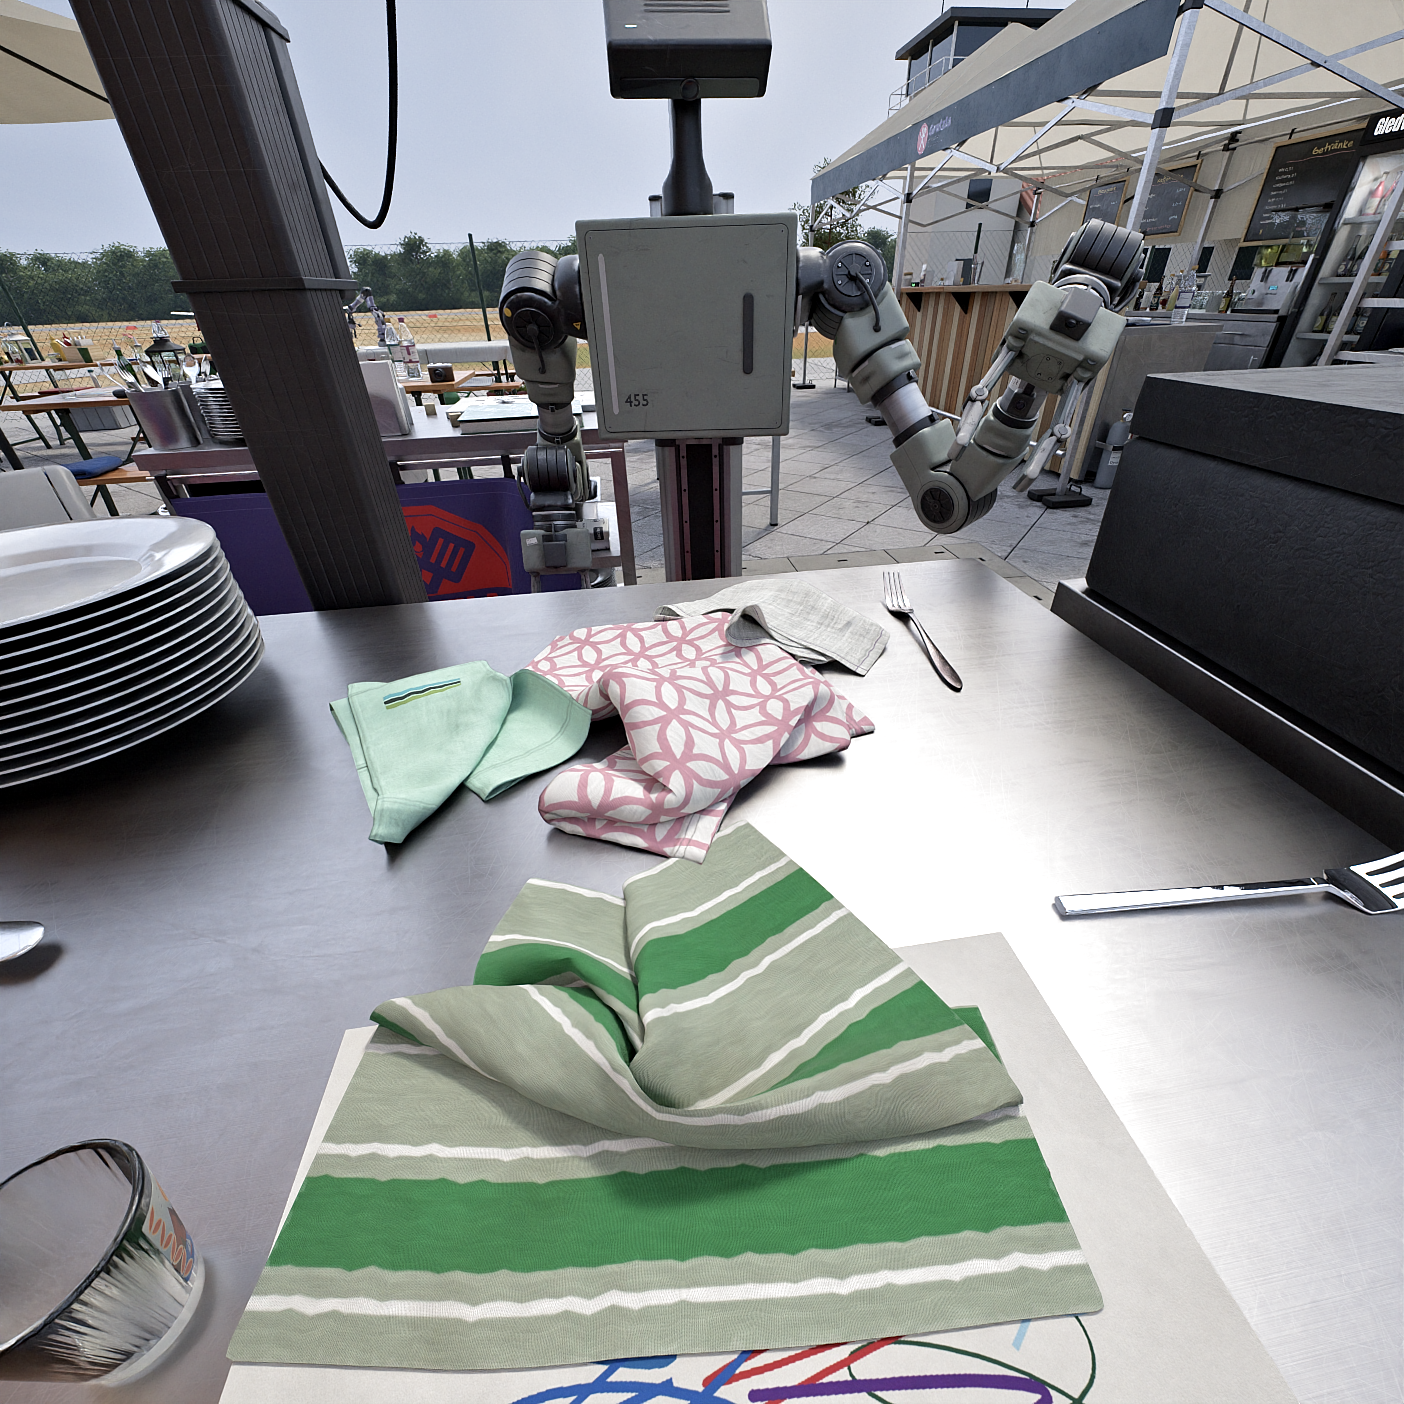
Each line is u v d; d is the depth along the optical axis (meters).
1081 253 0.636
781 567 3.072
